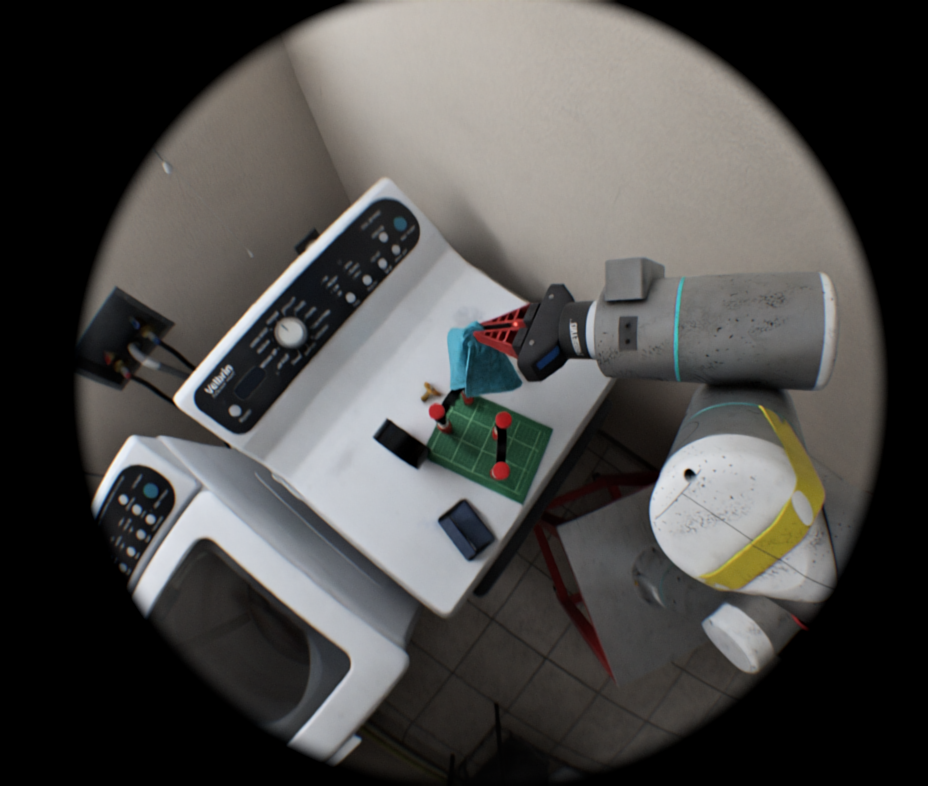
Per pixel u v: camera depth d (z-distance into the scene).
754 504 0.177
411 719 1.400
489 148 0.702
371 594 0.786
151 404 1.083
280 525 0.775
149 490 0.626
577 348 0.362
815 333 0.223
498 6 0.432
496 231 0.930
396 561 0.705
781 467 0.172
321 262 0.727
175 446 0.712
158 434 1.176
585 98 0.494
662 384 1.023
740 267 0.561
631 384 1.142
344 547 0.917
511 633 1.511
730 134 0.405
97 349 0.870
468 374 0.503
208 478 0.710
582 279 0.871
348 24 0.596
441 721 1.400
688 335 0.278
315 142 1.046
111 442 0.995
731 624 0.467
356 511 0.730
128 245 0.743
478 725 1.396
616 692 1.432
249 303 1.228
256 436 0.703
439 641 1.498
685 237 0.589
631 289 0.300
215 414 0.663
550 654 1.484
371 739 1.256
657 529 0.219
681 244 0.606
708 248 0.575
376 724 1.310
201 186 0.832
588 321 0.347
